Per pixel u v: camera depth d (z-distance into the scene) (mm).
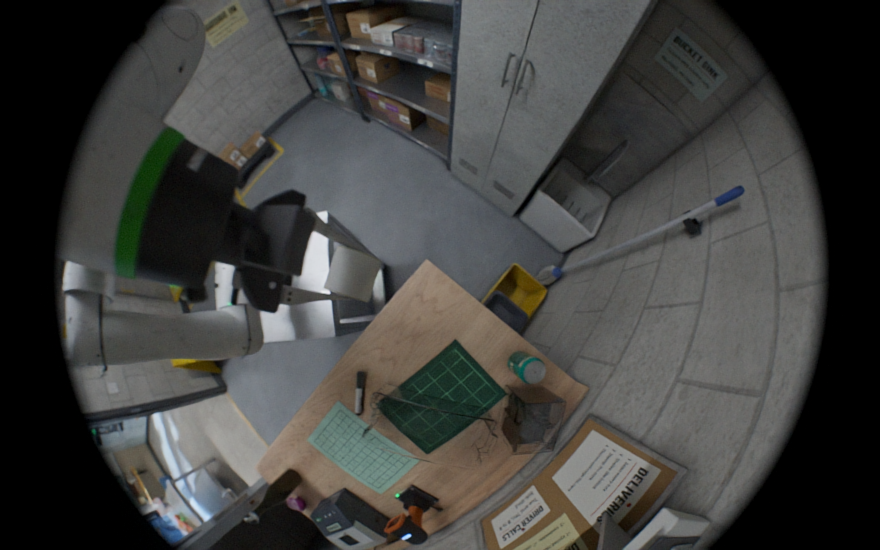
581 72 440
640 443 212
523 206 1612
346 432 493
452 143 1351
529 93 655
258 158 1619
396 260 1521
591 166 1157
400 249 1537
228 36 573
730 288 199
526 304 1362
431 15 809
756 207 147
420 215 1589
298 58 1348
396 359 544
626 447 231
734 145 217
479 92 804
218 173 82
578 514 184
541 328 1061
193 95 724
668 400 230
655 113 564
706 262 296
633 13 155
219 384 1207
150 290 897
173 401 648
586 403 439
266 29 804
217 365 1312
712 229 302
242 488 998
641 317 458
